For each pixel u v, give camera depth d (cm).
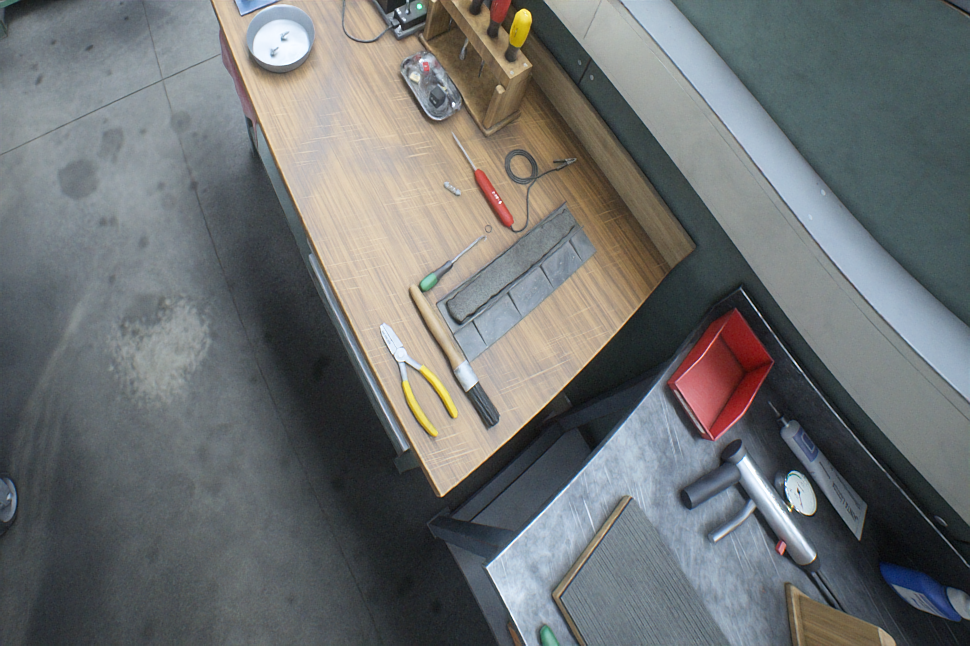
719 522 58.6
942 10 42.5
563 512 58.7
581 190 95.2
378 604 109.2
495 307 79.8
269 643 101.3
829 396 63.4
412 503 126.0
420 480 130.1
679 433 65.8
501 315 79.1
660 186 87.0
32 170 165.0
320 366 146.5
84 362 132.2
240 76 102.1
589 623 49.3
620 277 85.3
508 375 73.7
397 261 82.8
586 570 52.5
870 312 48.0
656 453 63.9
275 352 146.8
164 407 130.3
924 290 49.6
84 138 177.3
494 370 74.0
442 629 107.3
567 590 51.1
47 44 199.5
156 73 200.3
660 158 85.5
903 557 59.0
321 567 112.8
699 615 50.7
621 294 83.4
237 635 101.3
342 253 82.3
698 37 70.8
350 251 82.7
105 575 103.7
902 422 48.1
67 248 151.7
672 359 74.2
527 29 86.2
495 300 79.5
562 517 58.3
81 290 144.8
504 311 79.5
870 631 46.9
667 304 92.1
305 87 100.7
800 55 57.2
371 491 126.7
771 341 69.0
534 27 107.3
